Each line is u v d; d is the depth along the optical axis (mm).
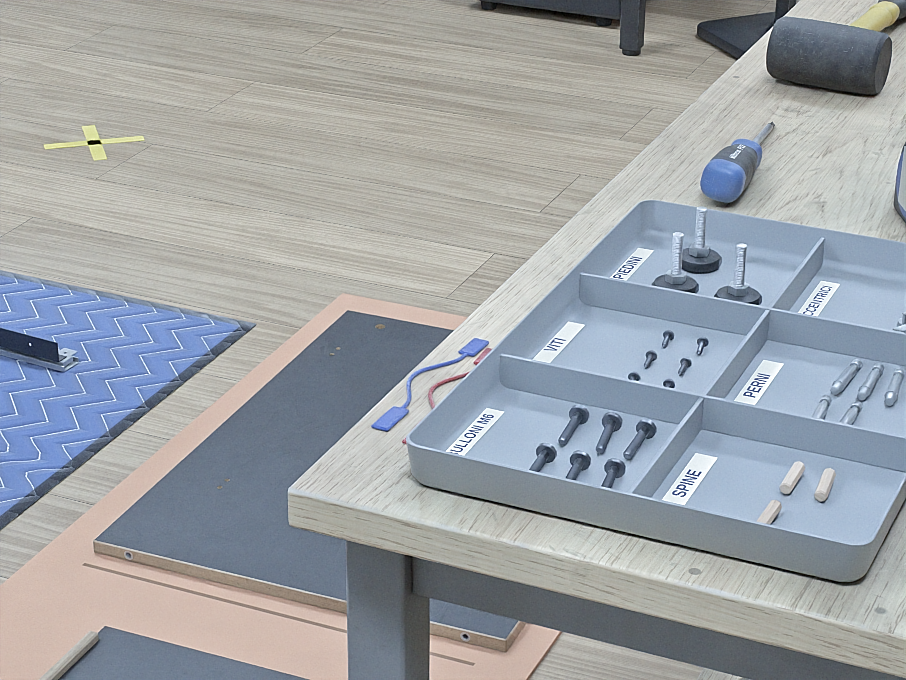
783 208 1661
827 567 1171
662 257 1568
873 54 1864
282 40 4429
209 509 2669
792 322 1431
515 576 1222
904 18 2102
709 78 4229
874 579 1181
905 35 2053
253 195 3666
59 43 4403
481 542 1223
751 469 1285
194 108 4056
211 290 3315
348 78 4217
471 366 1413
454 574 1285
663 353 1425
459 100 4105
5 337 3082
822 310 1487
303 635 2451
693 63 4312
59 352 3078
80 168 3774
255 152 3850
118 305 3254
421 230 3533
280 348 3119
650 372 1400
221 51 4362
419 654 1339
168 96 4116
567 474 1265
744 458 1297
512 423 1335
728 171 1645
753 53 2002
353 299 3273
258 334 3176
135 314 3226
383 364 3034
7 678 2372
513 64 4299
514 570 1221
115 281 3343
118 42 4411
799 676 1211
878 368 1392
